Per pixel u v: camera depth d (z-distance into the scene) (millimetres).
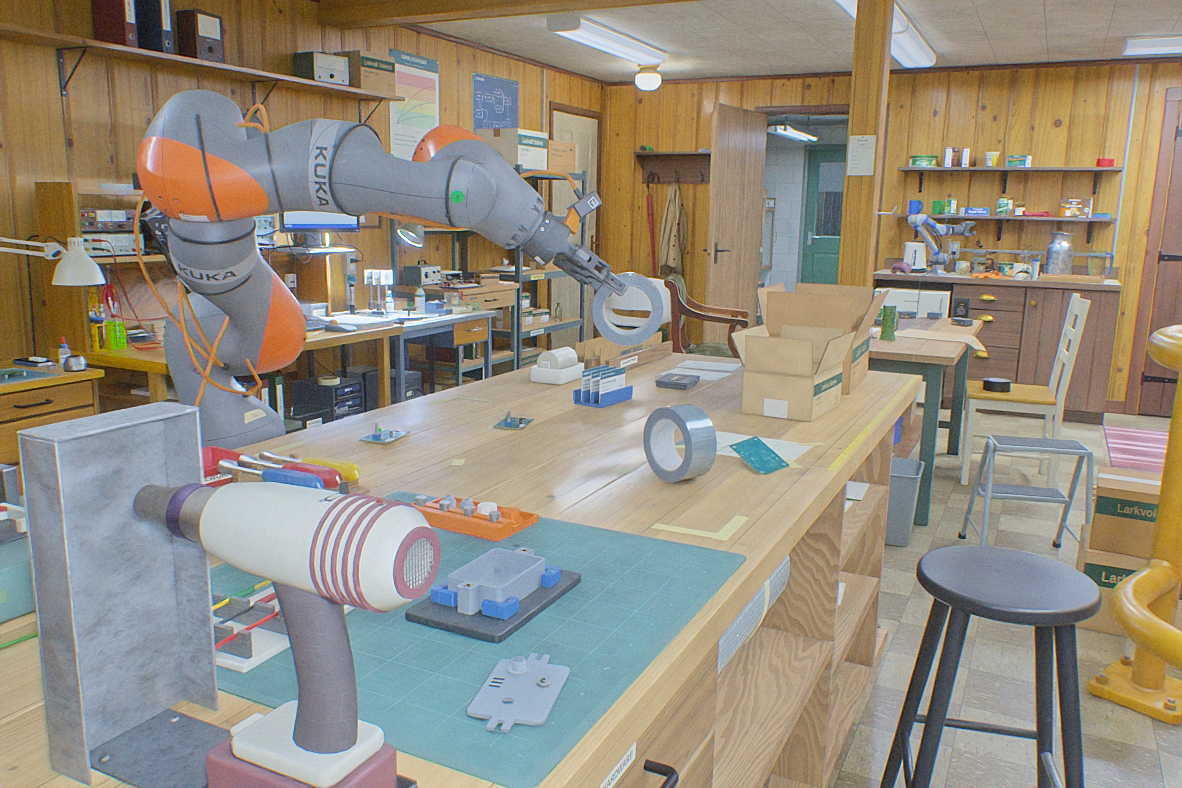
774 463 1444
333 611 575
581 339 6614
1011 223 6369
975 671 2685
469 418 1762
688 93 7225
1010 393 4491
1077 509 4196
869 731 2363
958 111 6398
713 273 6513
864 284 3675
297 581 550
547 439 1615
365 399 4461
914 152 6569
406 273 5253
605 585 990
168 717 721
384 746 619
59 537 601
